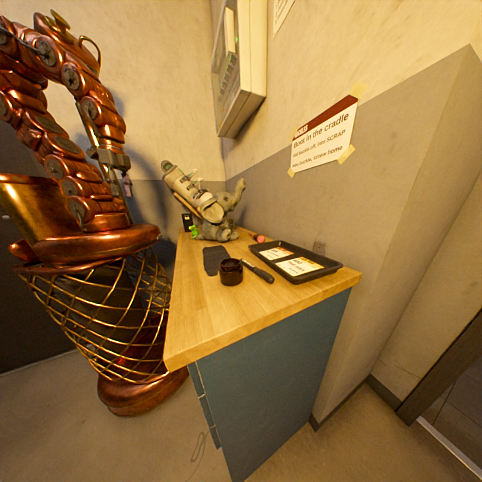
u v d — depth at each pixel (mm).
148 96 788
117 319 760
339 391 553
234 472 419
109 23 657
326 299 296
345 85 286
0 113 409
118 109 757
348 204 323
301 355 340
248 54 439
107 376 690
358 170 293
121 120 443
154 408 710
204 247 527
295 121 412
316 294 251
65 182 463
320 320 319
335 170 335
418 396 582
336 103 304
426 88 200
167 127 866
